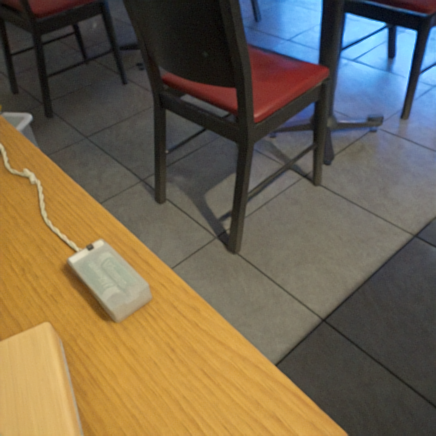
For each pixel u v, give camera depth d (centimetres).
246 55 105.7
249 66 108.2
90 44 288.4
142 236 155.9
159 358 32.5
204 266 143.2
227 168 180.6
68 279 38.8
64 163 193.0
